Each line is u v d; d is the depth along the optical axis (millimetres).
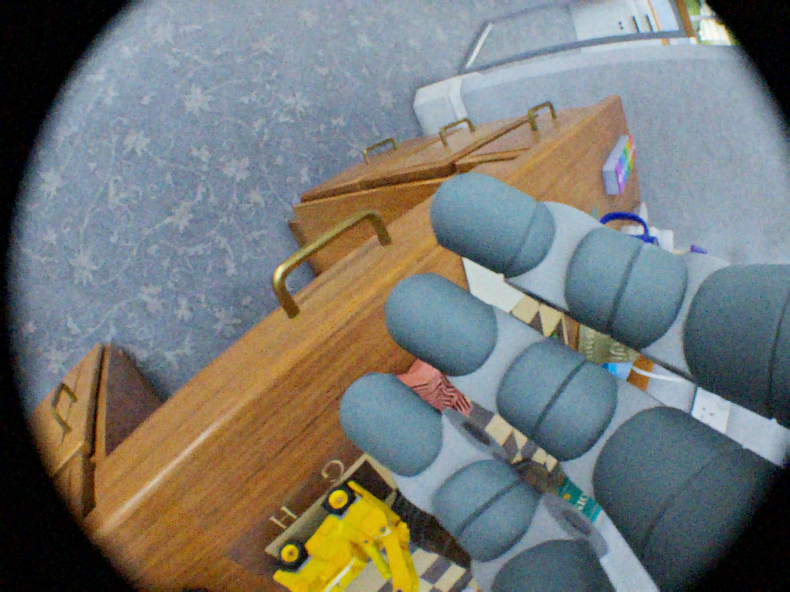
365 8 980
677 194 798
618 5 1934
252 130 818
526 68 898
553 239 87
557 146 368
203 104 708
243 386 171
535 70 875
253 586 159
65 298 525
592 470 74
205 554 140
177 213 716
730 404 539
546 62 851
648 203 880
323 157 978
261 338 245
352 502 190
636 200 673
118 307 630
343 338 200
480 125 786
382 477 230
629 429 66
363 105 1045
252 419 164
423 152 687
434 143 752
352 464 211
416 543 221
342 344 200
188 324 763
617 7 1951
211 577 140
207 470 146
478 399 99
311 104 923
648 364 730
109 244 601
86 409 278
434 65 1236
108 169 569
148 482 125
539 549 64
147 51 556
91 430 254
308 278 992
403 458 92
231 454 156
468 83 1050
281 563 163
